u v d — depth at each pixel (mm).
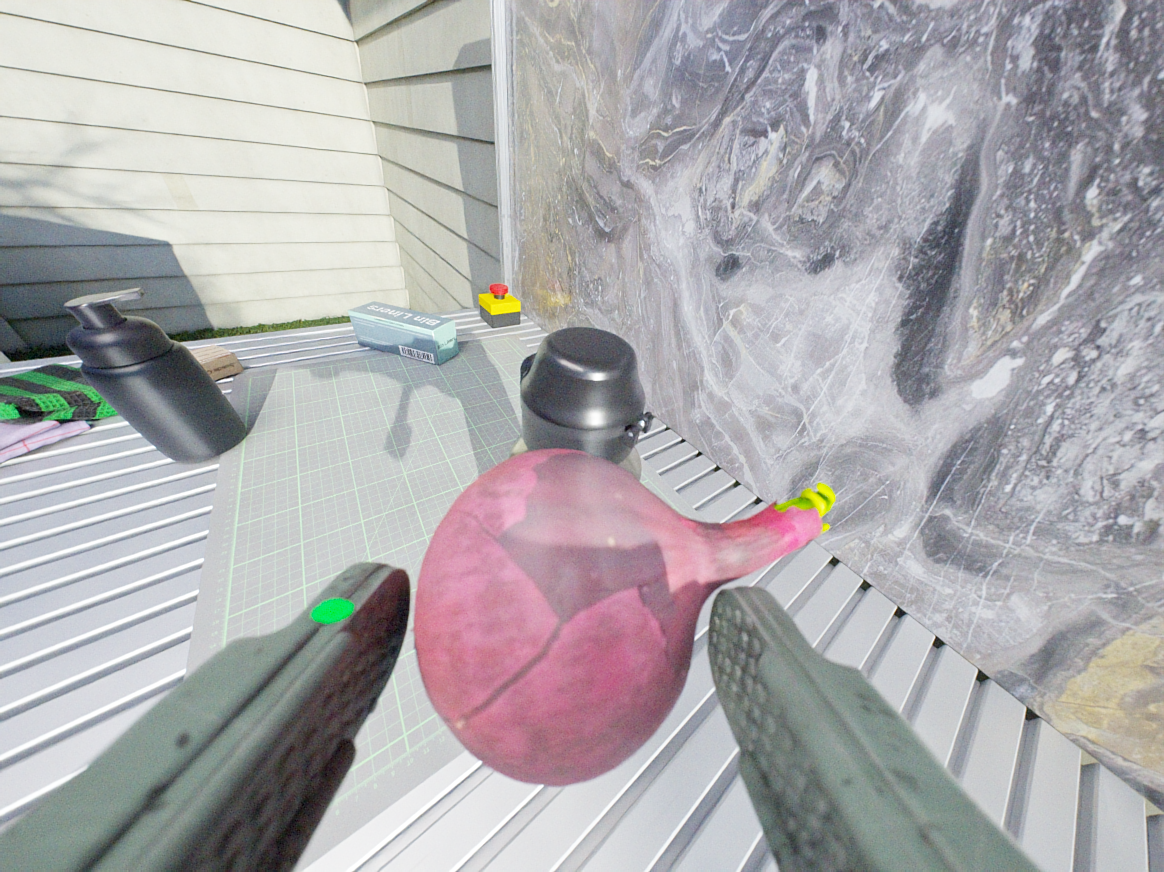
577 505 72
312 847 200
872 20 261
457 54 975
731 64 344
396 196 1978
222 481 382
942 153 253
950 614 330
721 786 250
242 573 310
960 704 299
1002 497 279
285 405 490
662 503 88
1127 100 194
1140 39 187
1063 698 284
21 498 347
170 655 262
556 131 574
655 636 67
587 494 75
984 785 259
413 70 1249
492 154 995
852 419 348
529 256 757
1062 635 274
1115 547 242
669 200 443
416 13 1129
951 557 317
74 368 464
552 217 650
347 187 2008
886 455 334
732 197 380
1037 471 260
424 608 69
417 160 1497
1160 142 190
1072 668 275
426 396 546
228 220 1810
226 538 333
